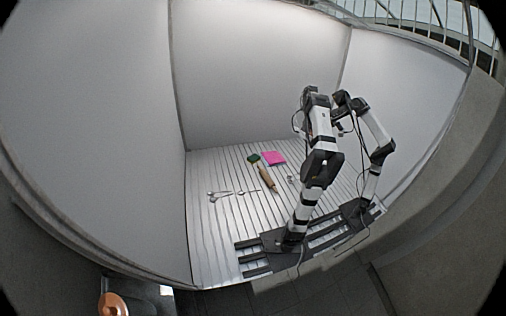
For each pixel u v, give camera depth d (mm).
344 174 1009
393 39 471
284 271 1128
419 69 397
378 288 846
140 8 217
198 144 1105
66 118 91
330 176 389
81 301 182
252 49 768
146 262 222
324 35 767
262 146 1199
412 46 375
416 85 453
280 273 1114
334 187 912
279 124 1188
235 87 906
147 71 362
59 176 79
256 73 877
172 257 374
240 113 1038
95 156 150
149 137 389
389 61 570
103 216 145
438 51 232
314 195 429
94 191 138
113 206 176
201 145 1119
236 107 1000
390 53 539
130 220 218
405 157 621
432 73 327
